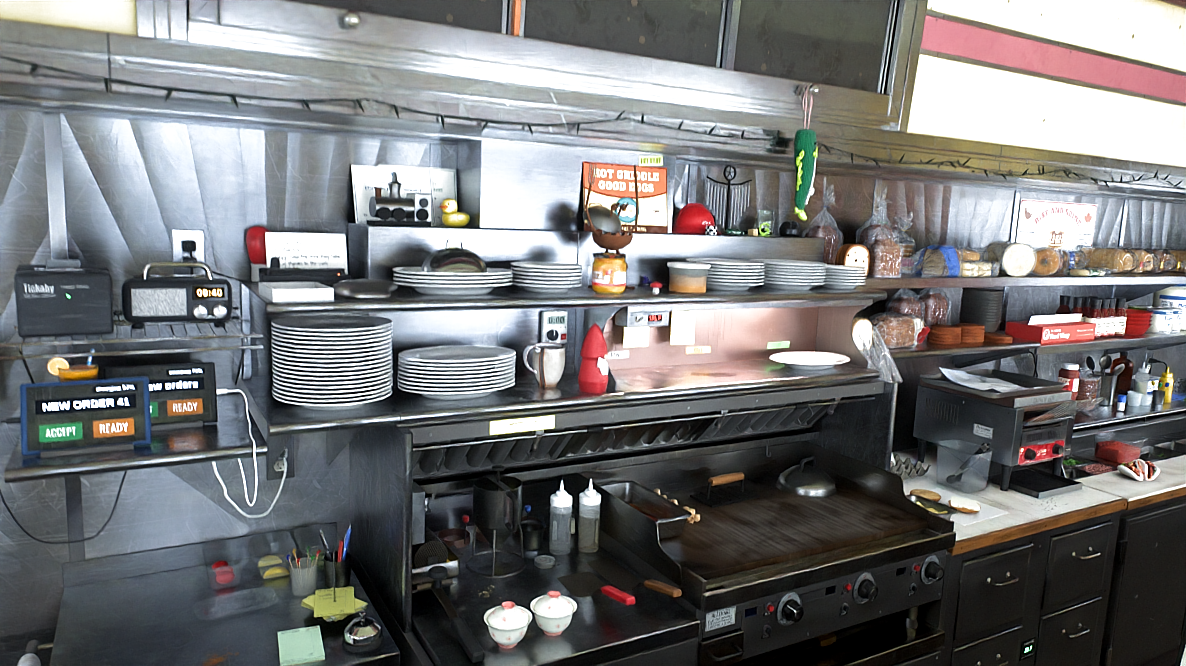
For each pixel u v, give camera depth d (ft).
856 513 8.042
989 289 10.779
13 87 4.776
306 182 6.761
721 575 6.637
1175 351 14.465
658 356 7.946
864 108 7.582
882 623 7.751
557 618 5.755
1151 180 10.431
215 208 6.450
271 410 5.704
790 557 7.010
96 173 6.019
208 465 6.708
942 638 7.774
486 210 6.955
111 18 4.706
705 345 8.218
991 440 9.590
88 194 6.014
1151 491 9.733
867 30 7.515
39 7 4.533
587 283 7.426
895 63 7.658
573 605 5.948
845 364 8.507
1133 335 11.828
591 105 6.282
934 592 7.754
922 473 9.925
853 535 7.470
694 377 7.490
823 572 6.788
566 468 7.579
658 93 6.508
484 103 5.913
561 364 6.781
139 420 5.193
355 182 6.874
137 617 5.887
